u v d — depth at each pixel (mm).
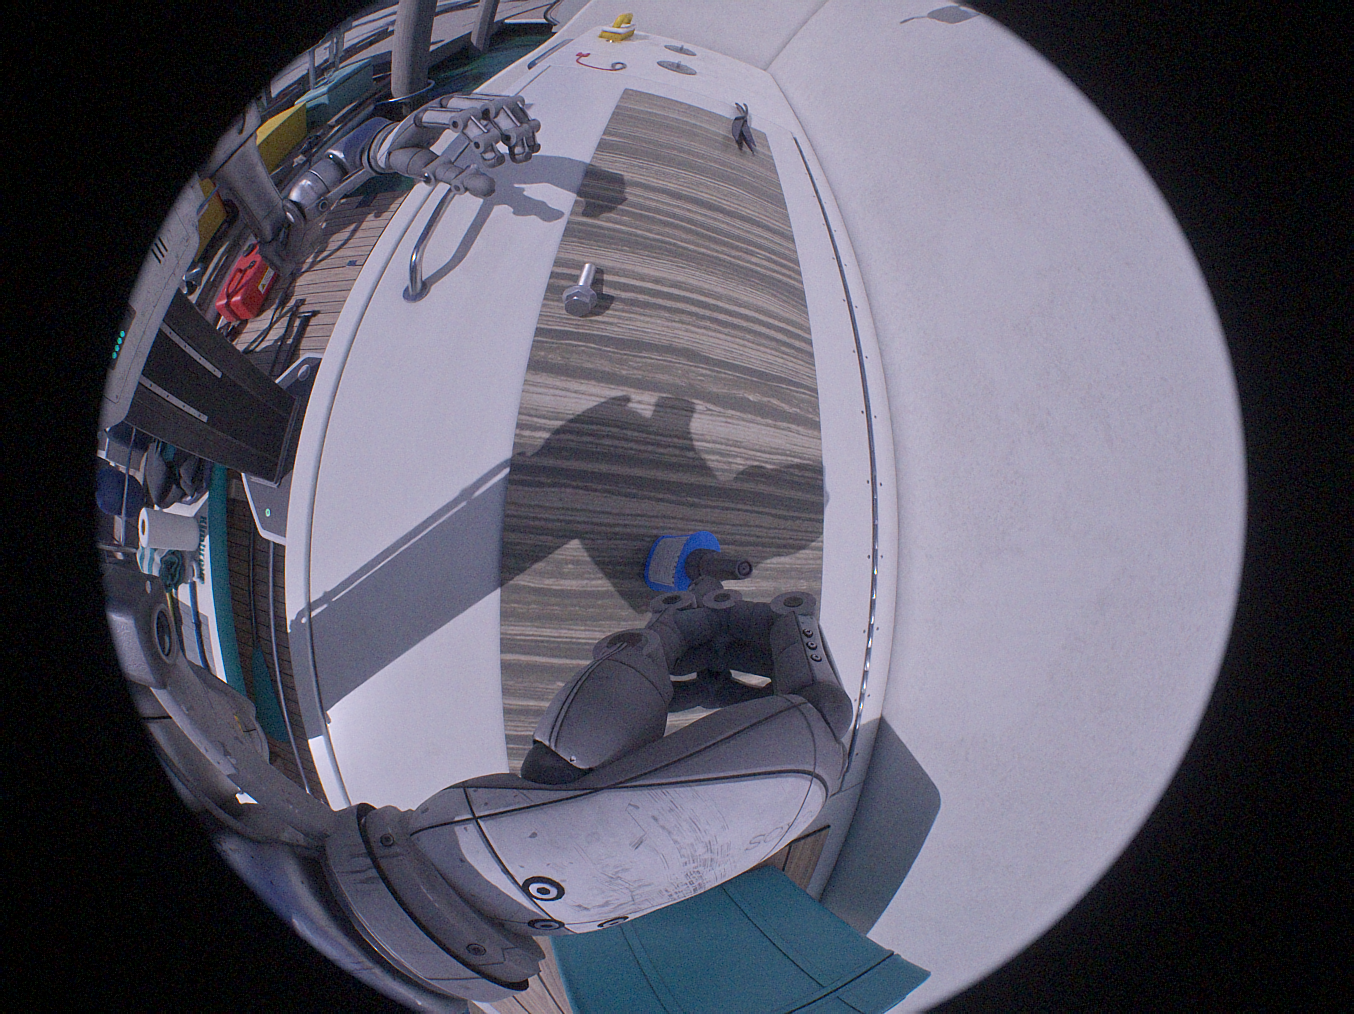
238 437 399
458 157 252
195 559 401
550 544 244
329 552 186
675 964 112
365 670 184
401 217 222
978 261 247
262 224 175
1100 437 147
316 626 173
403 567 208
